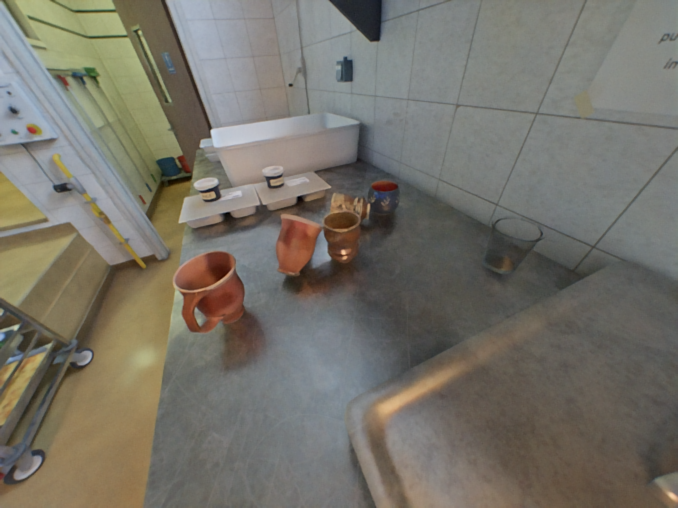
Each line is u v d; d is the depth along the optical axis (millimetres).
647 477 189
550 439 212
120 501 980
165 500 244
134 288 1999
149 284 2026
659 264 364
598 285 341
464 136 598
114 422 1212
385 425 230
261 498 240
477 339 289
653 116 328
